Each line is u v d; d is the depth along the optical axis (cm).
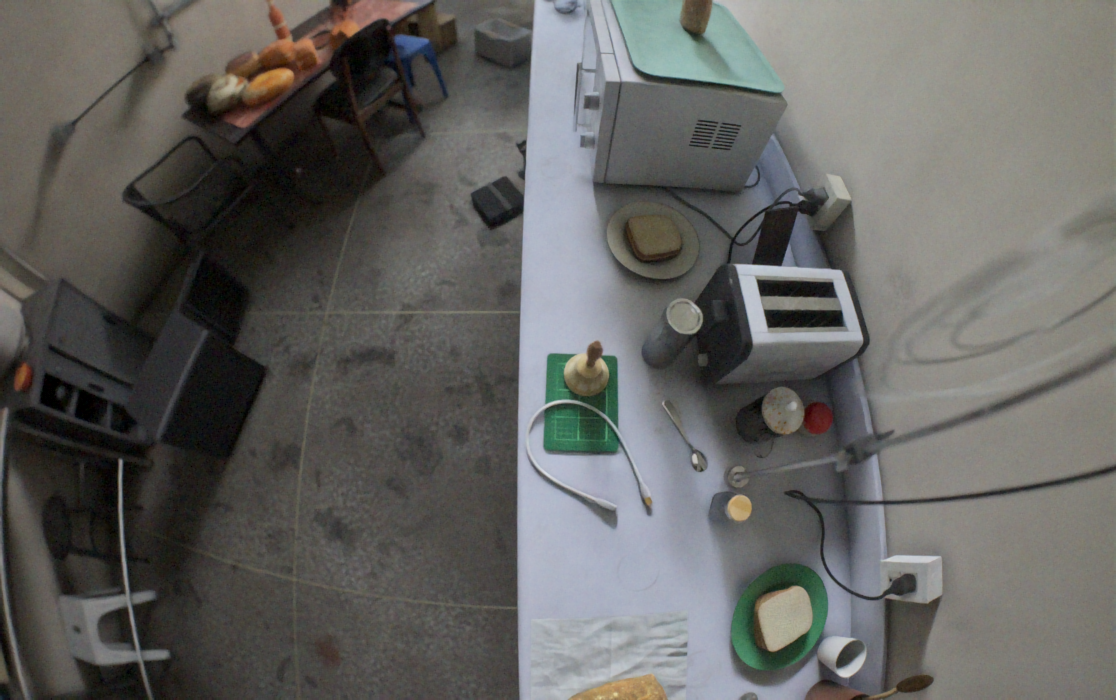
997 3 23.3
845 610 54.9
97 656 60.4
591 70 78.7
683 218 89.3
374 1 184.4
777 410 59.5
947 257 44.5
